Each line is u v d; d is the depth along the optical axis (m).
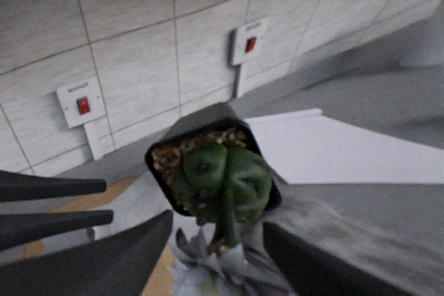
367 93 0.488
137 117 0.471
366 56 0.589
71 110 0.394
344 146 0.368
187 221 0.330
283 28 0.487
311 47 0.544
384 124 0.400
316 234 0.248
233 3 0.416
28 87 0.369
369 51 0.582
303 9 0.479
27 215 0.115
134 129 0.483
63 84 0.387
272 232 0.062
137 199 0.402
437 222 0.266
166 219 0.076
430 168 0.311
